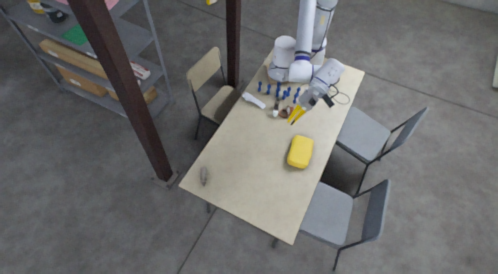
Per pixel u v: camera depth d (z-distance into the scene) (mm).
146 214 2504
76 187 2598
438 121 3181
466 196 2756
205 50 3555
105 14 1321
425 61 3641
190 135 2927
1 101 3011
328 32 3842
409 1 4237
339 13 4049
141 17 3781
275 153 2017
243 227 2488
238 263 2344
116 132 2900
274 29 3820
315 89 1533
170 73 3334
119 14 2020
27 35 3484
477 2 4120
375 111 3211
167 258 2338
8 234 2390
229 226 2486
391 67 3567
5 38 3436
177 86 3243
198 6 3966
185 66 3403
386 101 3291
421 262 2436
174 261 2329
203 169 1861
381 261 2418
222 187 1868
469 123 3186
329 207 2133
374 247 2469
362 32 3870
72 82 2989
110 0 2054
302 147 1966
